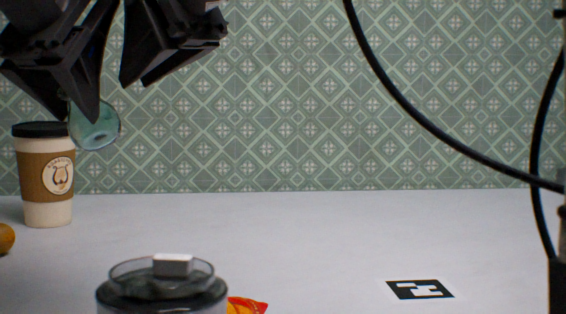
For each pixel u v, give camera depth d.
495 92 1.445
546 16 1.430
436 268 1.011
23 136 1.148
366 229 1.191
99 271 0.990
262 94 1.404
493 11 1.419
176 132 1.400
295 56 1.398
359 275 0.982
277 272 0.991
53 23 0.735
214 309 0.505
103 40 0.772
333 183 1.445
